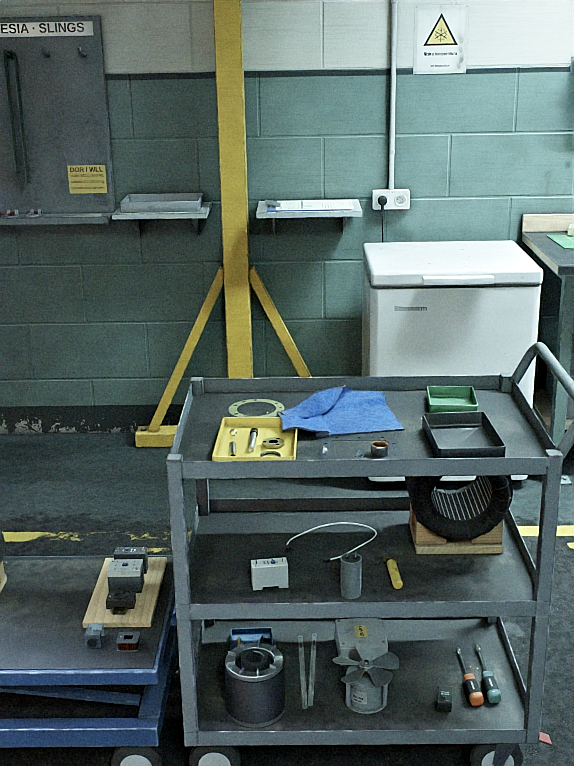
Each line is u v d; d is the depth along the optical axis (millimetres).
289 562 2322
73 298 4136
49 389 4275
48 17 3746
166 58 3808
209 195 3984
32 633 2291
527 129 3883
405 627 2638
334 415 2287
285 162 3937
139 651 2217
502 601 2087
